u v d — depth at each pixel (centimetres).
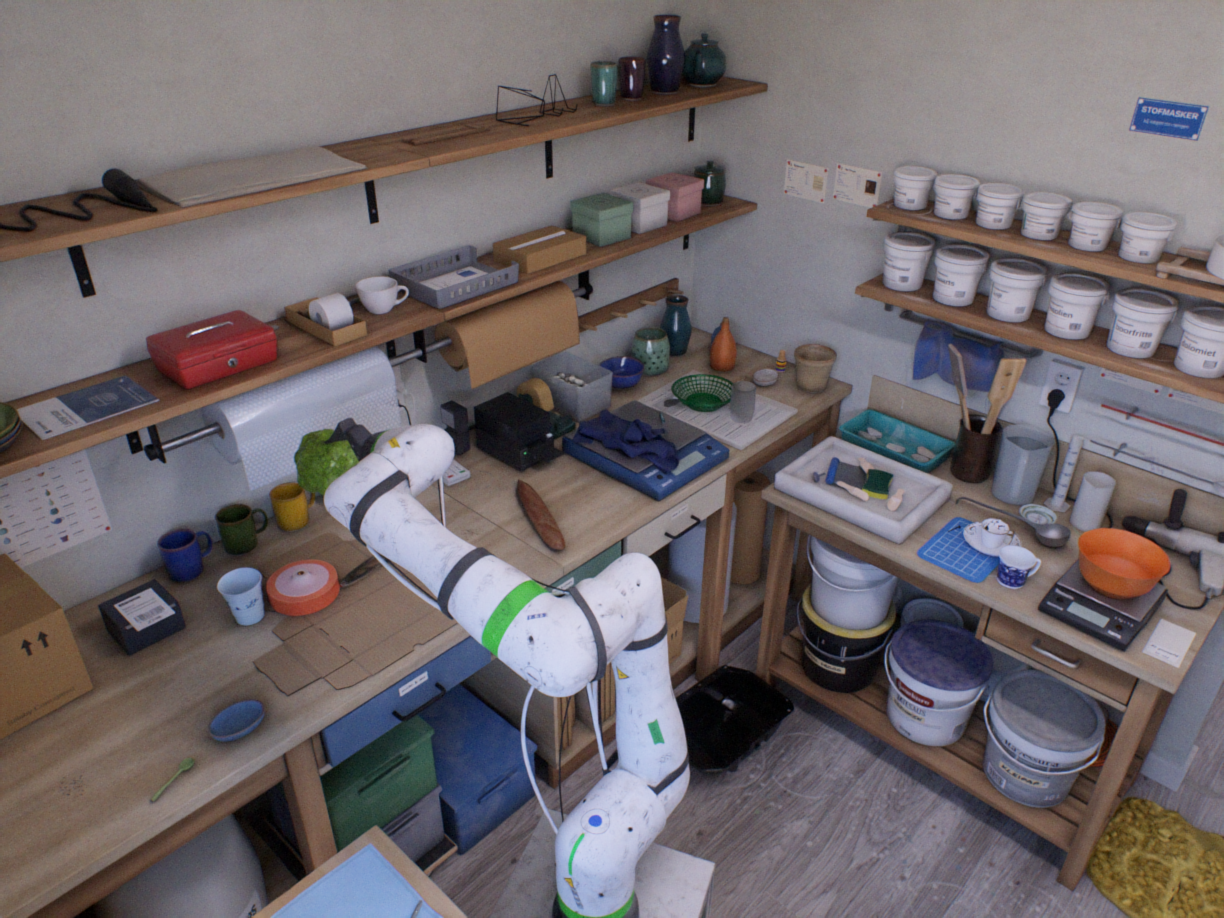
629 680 156.3
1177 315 229.8
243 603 197.1
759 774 280.8
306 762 184.7
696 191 285.0
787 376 306.6
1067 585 225.0
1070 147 231.9
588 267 252.5
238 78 191.6
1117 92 220.6
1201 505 241.9
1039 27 226.6
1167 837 258.6
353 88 210.8
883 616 278.0
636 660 153.7
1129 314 221.0
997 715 250.6
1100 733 243.6
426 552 145.3
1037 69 230.3
